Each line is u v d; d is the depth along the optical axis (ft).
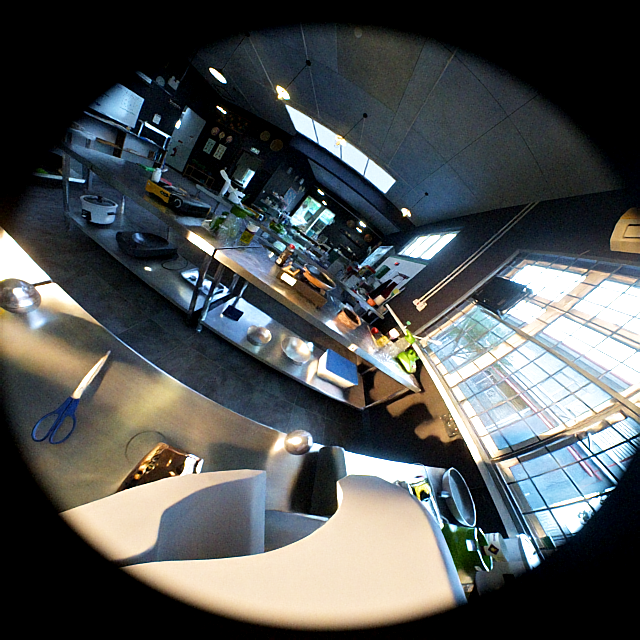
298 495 0.746
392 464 1.384
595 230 1.734
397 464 1.420
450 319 5.275
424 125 4.280
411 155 6.657
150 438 0.532
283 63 3.612
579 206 2.161
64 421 0.310
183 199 2.149
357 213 26.939
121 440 0.437
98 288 2.250
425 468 1.569
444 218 10.291
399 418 4.118
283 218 10.823
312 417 4.047
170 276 3.367
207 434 0.739
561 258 2.434
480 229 6.110
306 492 0.785
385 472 1.253
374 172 11.003
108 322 2.133
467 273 5.456
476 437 2.239
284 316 6.856
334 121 7.171
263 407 3.416
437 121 3.734
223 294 4.363
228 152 12.994
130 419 0.522
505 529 0.966
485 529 1.126
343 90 4.365
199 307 3.455
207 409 0.845
